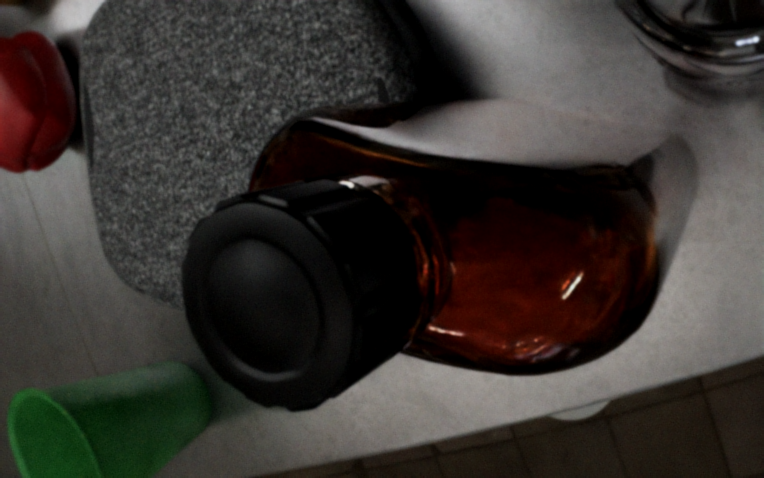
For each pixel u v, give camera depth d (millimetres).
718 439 1181
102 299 442
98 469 308
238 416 400
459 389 325
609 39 263
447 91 300
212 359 100
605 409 1280
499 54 286
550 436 1345
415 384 336
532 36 277
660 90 257
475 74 293
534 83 281
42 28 426
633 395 1247
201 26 288
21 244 480
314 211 92
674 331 271
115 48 317
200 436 421
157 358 425
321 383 91
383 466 1562
